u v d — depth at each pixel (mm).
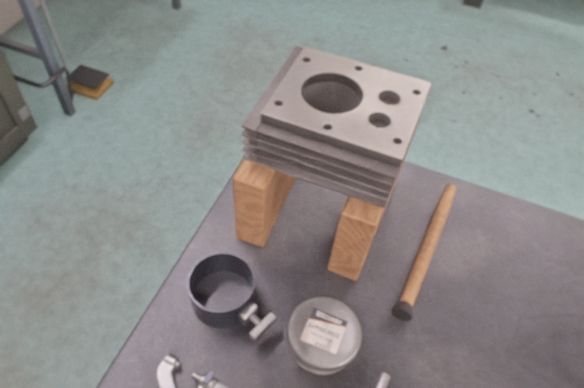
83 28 2227
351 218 477
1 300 1432
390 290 556
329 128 454
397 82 488
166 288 547
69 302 1436
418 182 653
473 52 2227
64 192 1673
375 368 503
